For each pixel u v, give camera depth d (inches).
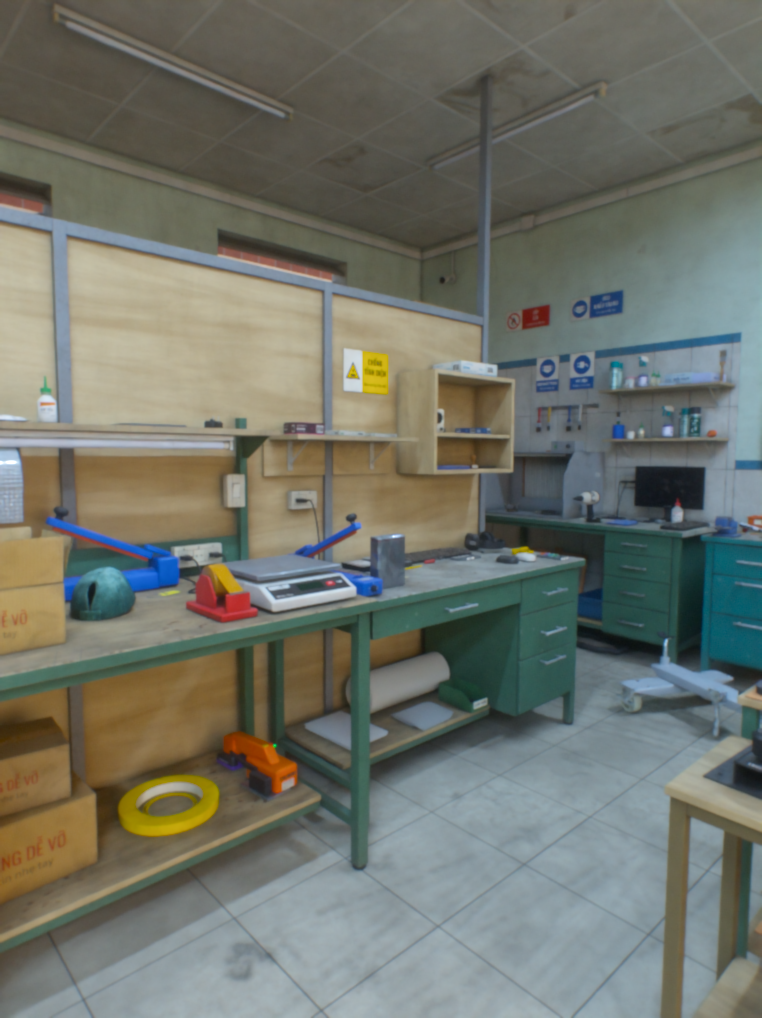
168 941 66.97
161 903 72.61
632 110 140.92
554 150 159.60
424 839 84.90
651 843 84.24
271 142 156.14
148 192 168.13
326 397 106.07
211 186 179.74
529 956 65.18
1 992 60.55
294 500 102.31
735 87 131.94
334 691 112.17
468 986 61.47
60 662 53.01
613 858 81.07
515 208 197.31
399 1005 59.32
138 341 85.38
